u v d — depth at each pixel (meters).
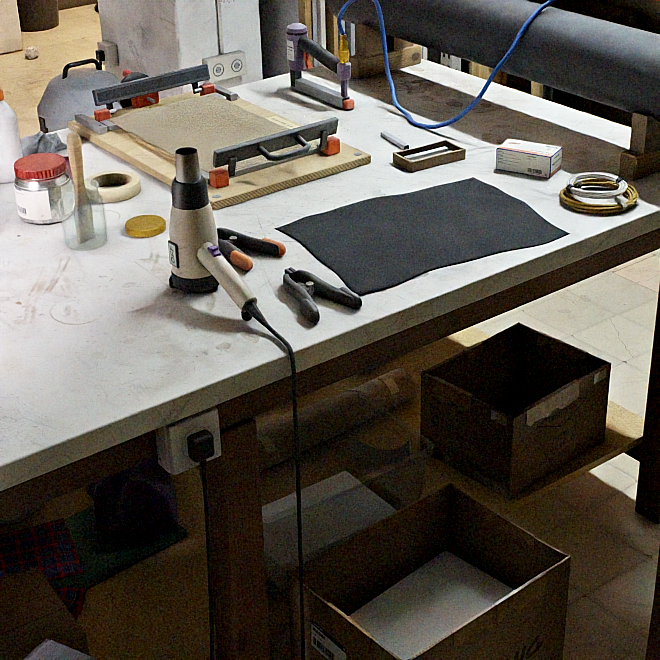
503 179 2.475
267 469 2.743
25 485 1.765
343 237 2.253
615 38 2.452
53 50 6.360
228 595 2.101
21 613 2.100
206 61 4.441
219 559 2.085
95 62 4.479
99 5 4.777
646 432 2.789
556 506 2.928
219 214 2.361
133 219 2.317
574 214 2.317
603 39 2.467
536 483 2.671
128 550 2.504
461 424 2.654
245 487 2.015
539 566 2.277
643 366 3.474
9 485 1.675
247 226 2.309
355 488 2.564
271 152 2.552
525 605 2.164
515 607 2.143
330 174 2.517
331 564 2.259
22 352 1.918
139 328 1.976
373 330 1.986
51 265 2.186
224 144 2.624
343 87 2.851
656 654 2.225
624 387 3.380
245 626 2.137
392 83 2.853
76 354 1.909
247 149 2.433
